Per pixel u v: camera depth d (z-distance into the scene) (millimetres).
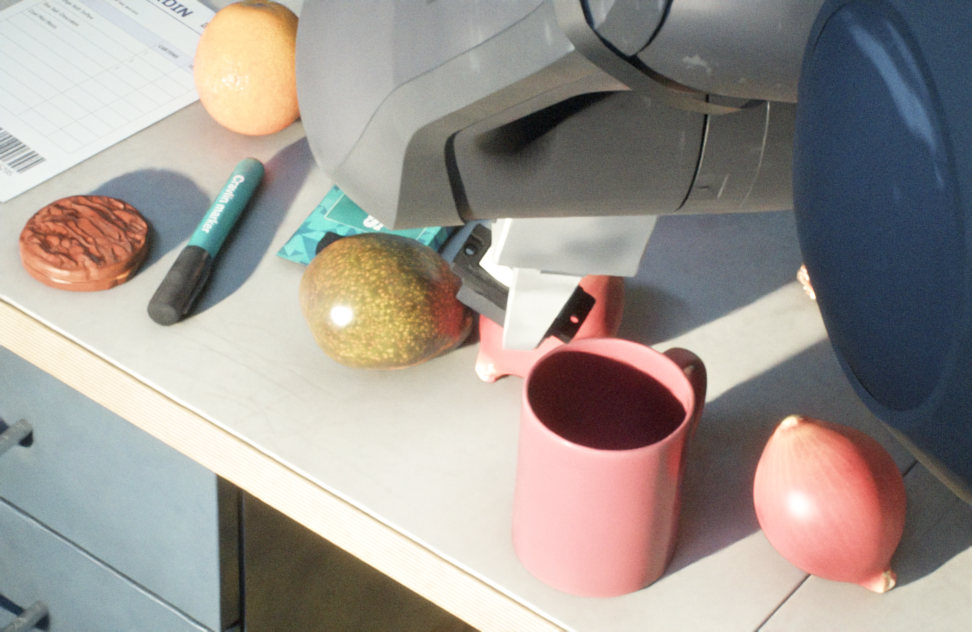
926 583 1297
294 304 1433
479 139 764
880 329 423
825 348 1425
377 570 1624
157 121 1551
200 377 1386
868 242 418
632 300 1448
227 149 1533
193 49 1603
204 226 1452
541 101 702
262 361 1398
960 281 404
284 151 1534
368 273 1340
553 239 987
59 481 1522
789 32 603
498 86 689
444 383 1391
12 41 1601
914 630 1274
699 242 1488
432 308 1352
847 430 1273
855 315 428
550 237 986
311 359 1401
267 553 1499
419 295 1346
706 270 1470
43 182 1503
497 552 1301
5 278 1439
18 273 1443
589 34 636
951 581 1299
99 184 1504
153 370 1389
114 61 1590
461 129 749
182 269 1423
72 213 1462
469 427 1367
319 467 1340
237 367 1393
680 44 626
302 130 1550
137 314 1422
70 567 1566
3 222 1475
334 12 784
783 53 610
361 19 769
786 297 1455
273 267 1456
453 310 1367
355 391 1383
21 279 1439
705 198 815
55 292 1432
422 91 735
